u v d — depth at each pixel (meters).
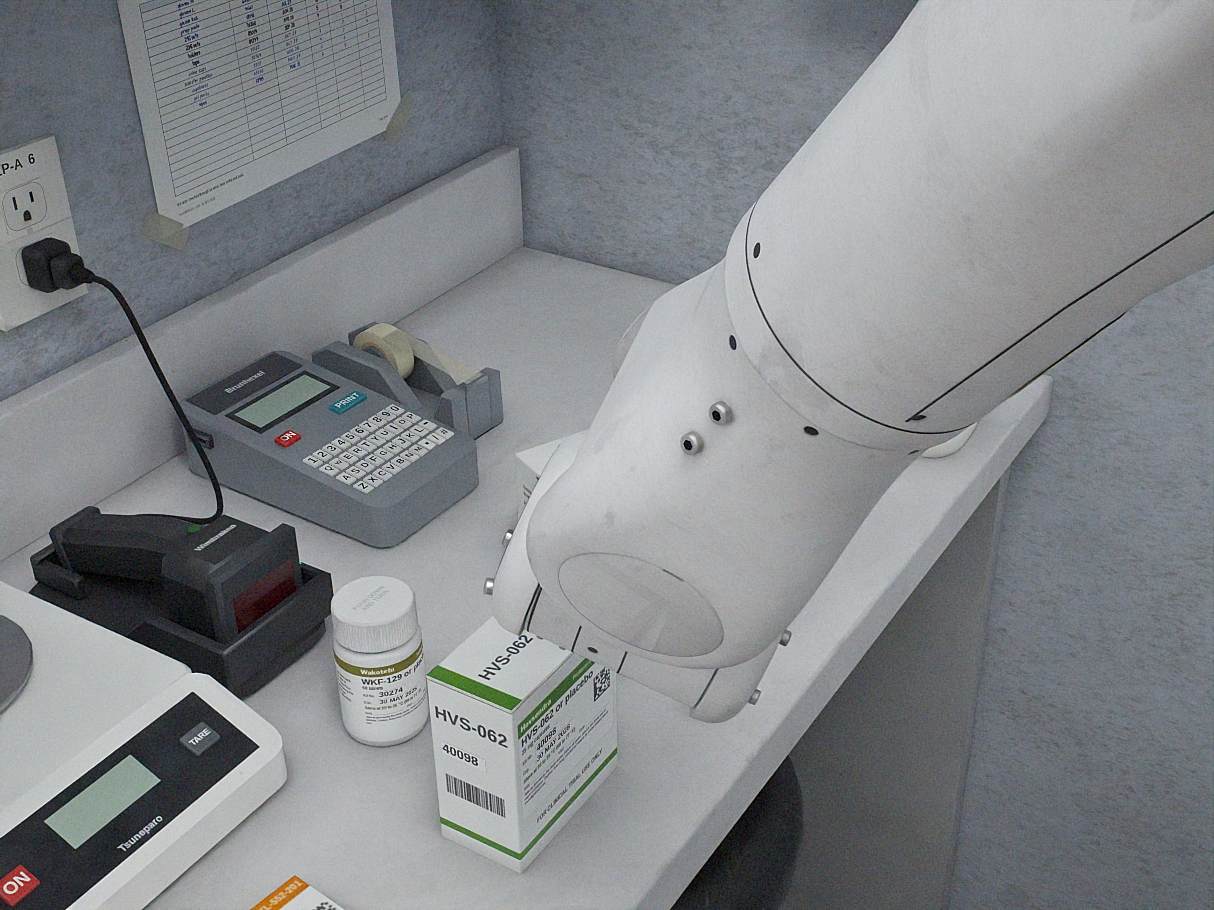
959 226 0.312
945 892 1.546
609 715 0.834
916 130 0.313
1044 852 1.492
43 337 1.056
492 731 0.752
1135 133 0.271
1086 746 1.408
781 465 0.397
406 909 0.775
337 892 0.786
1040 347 0.339
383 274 1.312
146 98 1.075
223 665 0.888
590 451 0.440
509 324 1.342
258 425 1.095
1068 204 0.293
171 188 1.116
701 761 0.864
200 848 0.798
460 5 1.348
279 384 1.141
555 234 1.474
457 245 1.393
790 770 1.292
